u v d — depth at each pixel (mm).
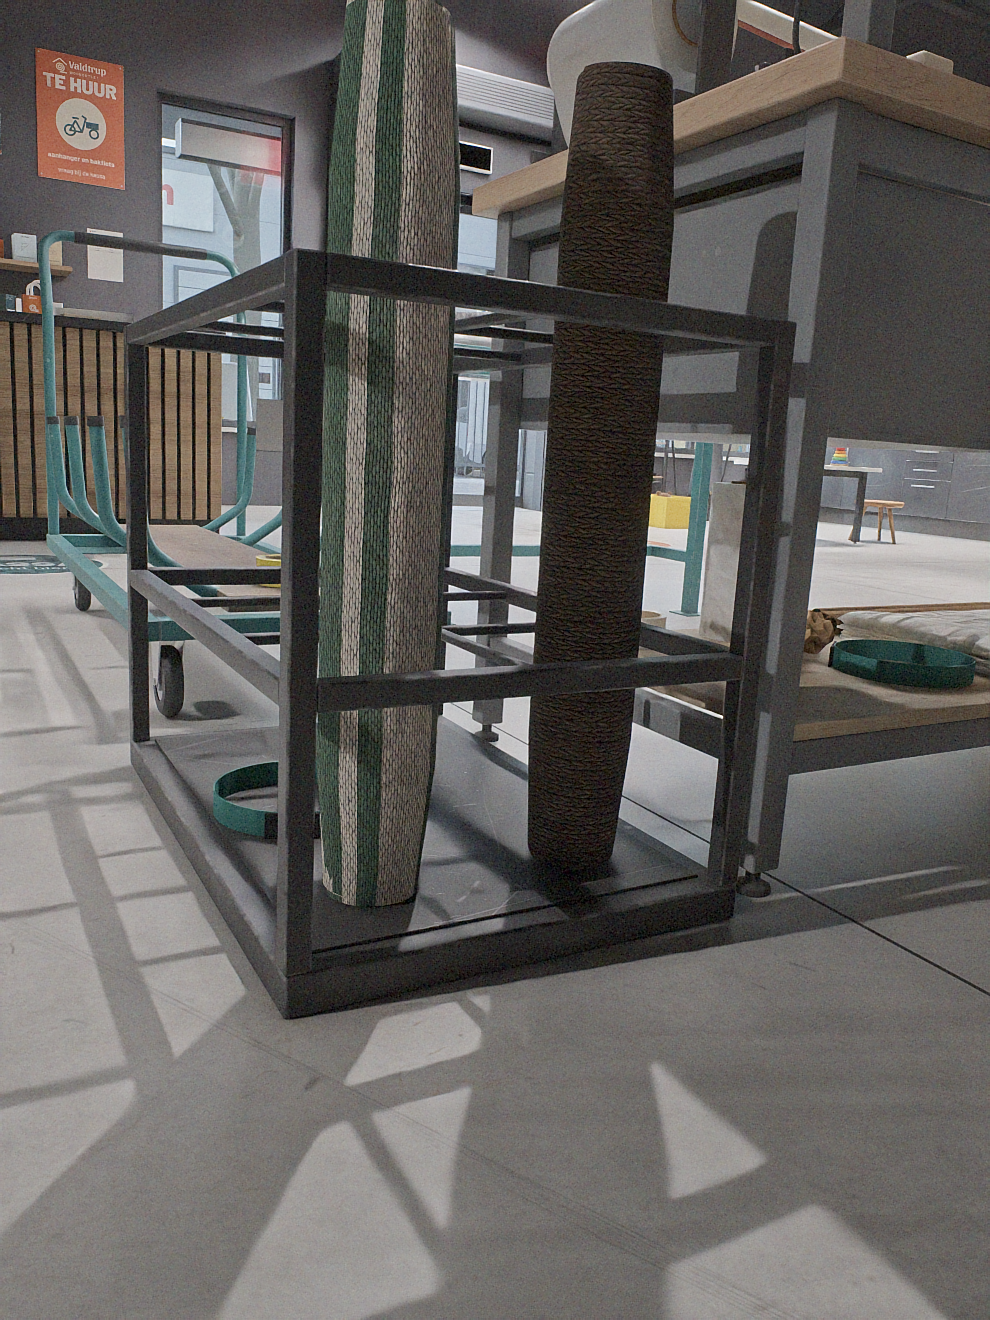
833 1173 709
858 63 952
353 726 934
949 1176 712
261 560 1808
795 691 1119
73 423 2285
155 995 886
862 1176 707
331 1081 781
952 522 7836
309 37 6728
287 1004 856
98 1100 742
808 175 1023
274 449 1510
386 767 943
